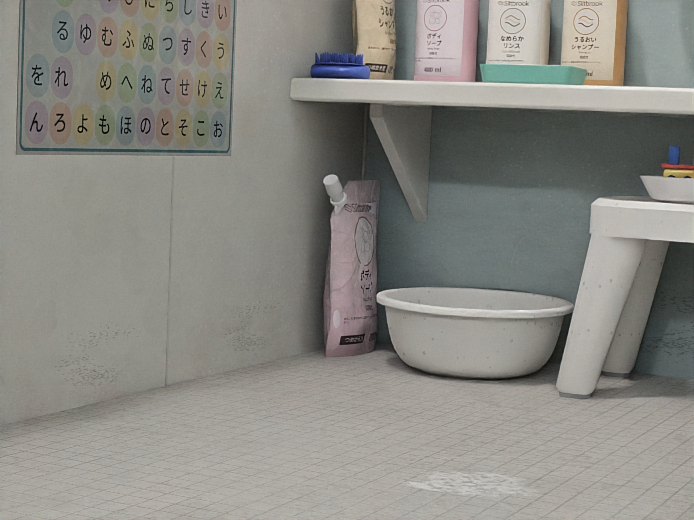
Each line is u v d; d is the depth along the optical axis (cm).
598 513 124.2
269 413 161.9
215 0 178.9
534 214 207.6
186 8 173.4
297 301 204.3
